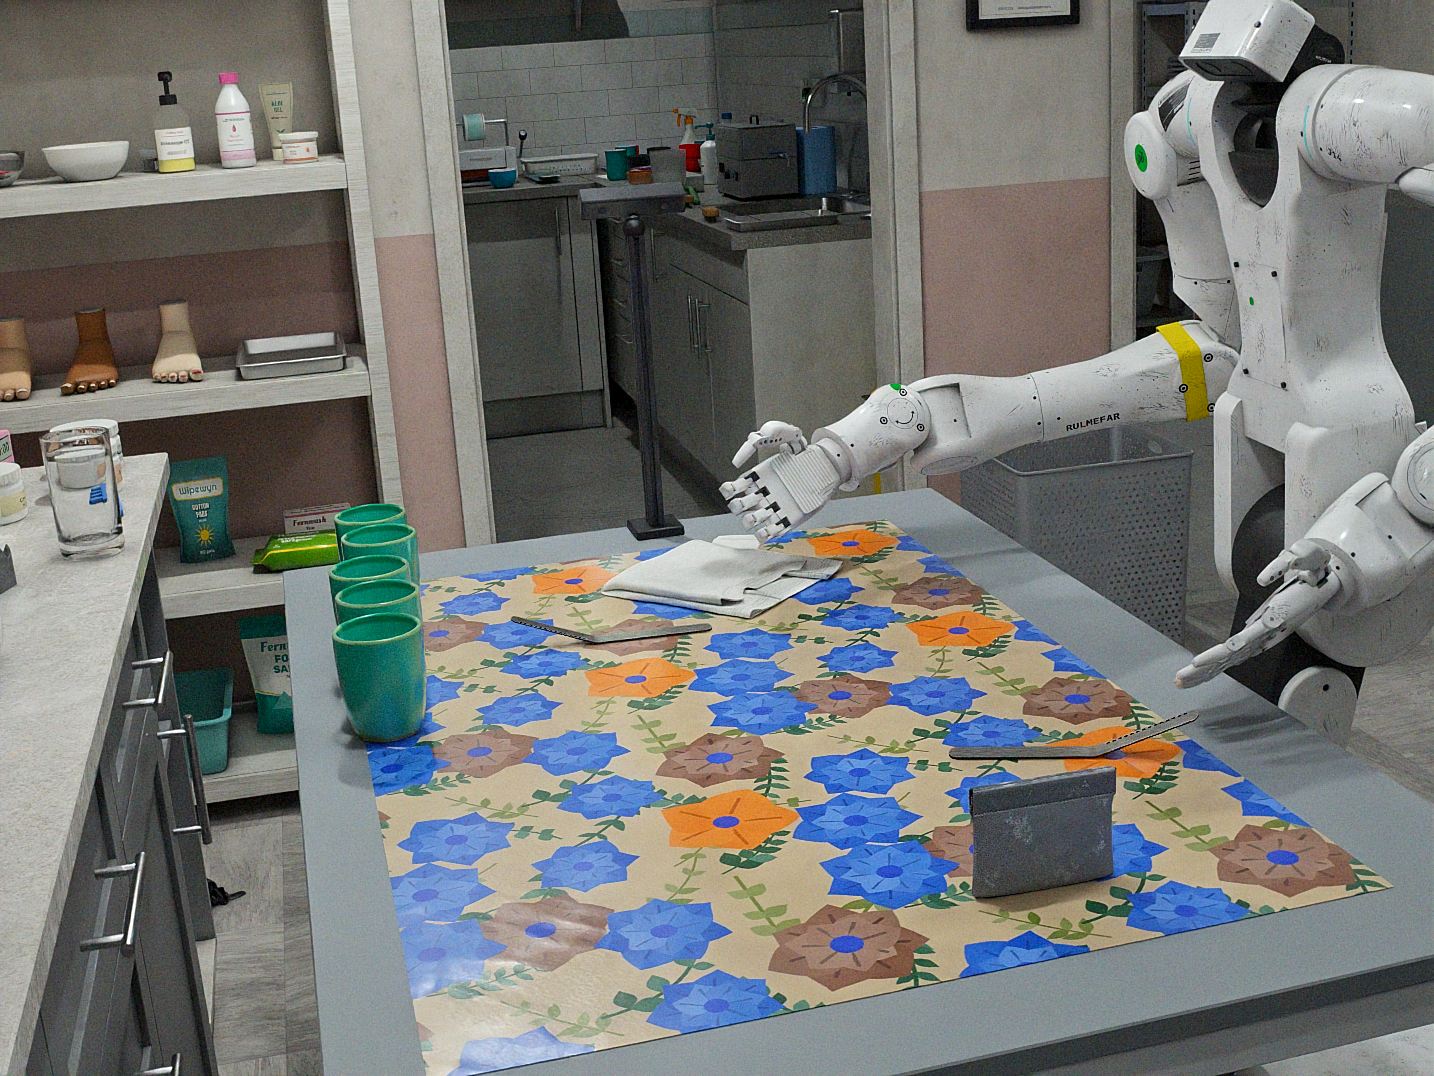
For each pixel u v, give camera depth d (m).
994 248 3.761
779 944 1.163
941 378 1.942
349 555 1.810
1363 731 3.410
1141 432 3.766
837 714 1.545
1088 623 1.736
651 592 1.877
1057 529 3.512
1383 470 1.614
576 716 1.576
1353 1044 1.747
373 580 1.673
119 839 1.635
